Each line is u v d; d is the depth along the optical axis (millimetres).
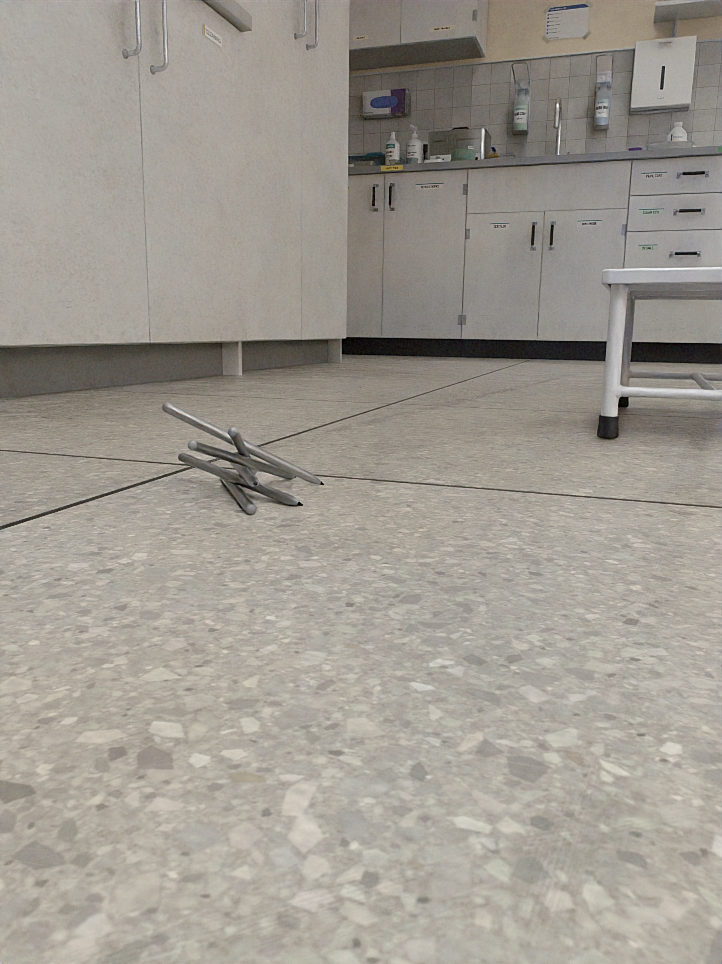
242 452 569
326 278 2649
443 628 325
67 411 1127
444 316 3614
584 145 3806
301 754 227
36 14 1232
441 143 3740
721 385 1907
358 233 3674
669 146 3181
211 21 1738
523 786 213
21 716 247
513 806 204
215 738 235
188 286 1730
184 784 212
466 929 162
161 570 397
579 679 279
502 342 3612
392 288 3670
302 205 2404
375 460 741
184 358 1865
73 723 243
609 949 157
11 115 1198
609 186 3279
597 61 3718
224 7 1743
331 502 559
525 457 771
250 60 2009
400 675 280
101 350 1560
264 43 2077
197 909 166
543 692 268
